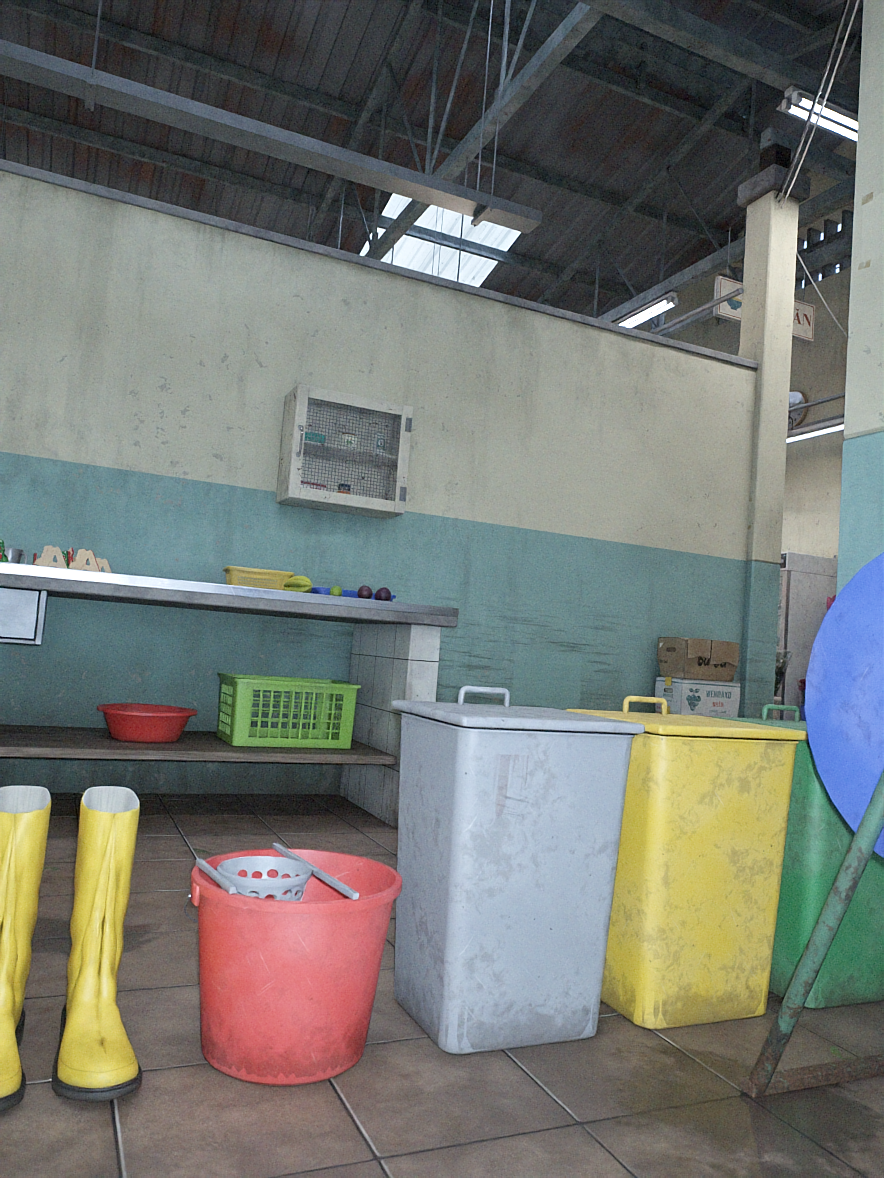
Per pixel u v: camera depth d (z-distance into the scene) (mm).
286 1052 1237
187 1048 1336
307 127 7718
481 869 1390
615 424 4337
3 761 3183
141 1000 1496
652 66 7282
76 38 6830
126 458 3390
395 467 3756
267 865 1415
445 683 3914
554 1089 1297
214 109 3163
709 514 4562
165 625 3430
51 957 1656
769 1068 1304
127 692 3365
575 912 1462
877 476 2080
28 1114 1124
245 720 3072
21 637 2585
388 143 7909
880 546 2053
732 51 3908
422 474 3901
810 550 7861
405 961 1541
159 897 2079
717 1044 1498
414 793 1546
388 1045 1398
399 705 1616
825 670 1325
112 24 6659
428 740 1502
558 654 4160
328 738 3483
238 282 3591
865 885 1737
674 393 4493
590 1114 1233
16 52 2900
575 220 8936
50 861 2317
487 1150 1123
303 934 1231
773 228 4742
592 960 1477
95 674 3320
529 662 4094
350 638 3739
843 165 5061
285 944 1228
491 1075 1325
